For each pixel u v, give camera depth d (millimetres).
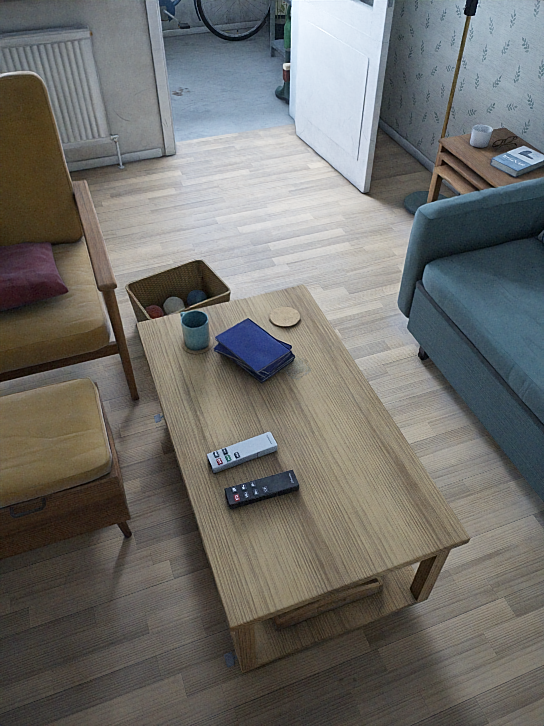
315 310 1892
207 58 4784
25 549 1648
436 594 1699
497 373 1881
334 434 1542
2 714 1482
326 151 3501
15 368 1896
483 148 2584
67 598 1688
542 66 2508
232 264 2816
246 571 1280
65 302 1976
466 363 2035
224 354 1701
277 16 4807
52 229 2180
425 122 3406
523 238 2278
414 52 3338
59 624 1637
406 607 1593
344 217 3111
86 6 2932
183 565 1758
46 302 1971
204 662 1569
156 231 3013
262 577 1271
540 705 1499
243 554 1308
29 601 1682
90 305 1974
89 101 3152
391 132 3760
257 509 1387
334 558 1302
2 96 1904
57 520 1608
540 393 1706
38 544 1653
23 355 1872
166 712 1486
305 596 1242
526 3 2505
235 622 1204
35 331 1880
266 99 4203
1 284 1863
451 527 1355
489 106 2874
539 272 2072
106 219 3092
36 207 2109
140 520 1863
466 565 1761
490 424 1989
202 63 4704
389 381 2285
